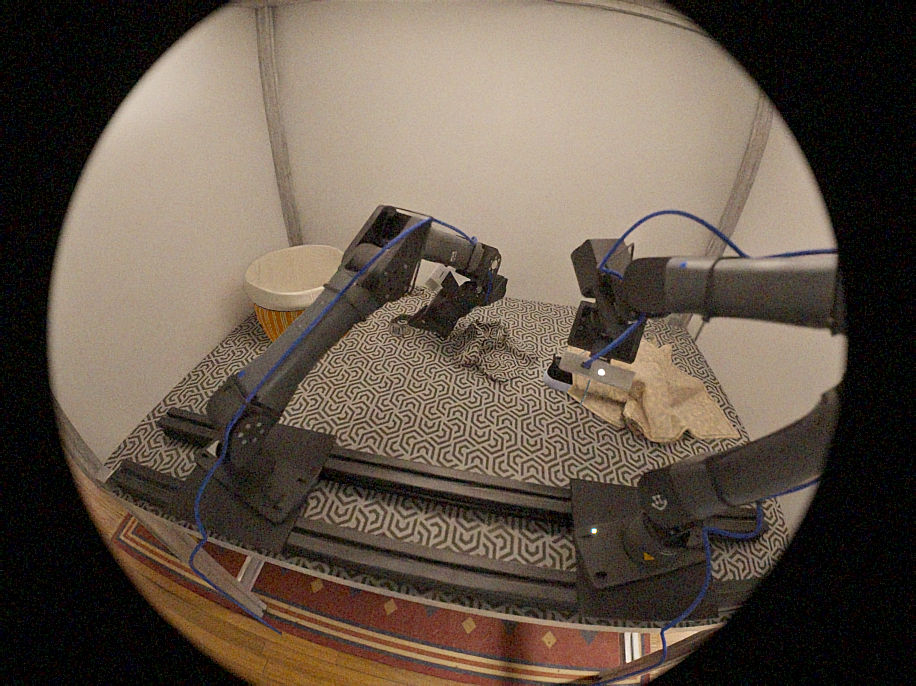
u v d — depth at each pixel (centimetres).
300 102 78.7
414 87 73.5
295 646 92.6
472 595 40.2
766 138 62.1
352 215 94.3
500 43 65.7
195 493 44.4
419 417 64.0
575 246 88.7
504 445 60.0
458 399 68.0
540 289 97.7
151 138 50.9
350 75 73.7
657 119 68.4
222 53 60.3
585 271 44.4
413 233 45.4
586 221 84.5
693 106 65.1
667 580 38.4
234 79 66.0
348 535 42.7
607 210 82.0
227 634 91.6
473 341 75.1
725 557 44.1
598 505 46.8
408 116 77.4
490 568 40.4
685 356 82.8
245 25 63.4
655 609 35.7
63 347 41.6
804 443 20.7
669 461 58.1
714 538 45.7
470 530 48.0
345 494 51.3
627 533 41.7
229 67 63.6
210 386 66.9
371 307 47.3
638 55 62.0
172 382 65.2
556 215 85.0
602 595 37.4
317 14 66.5
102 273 47.4
